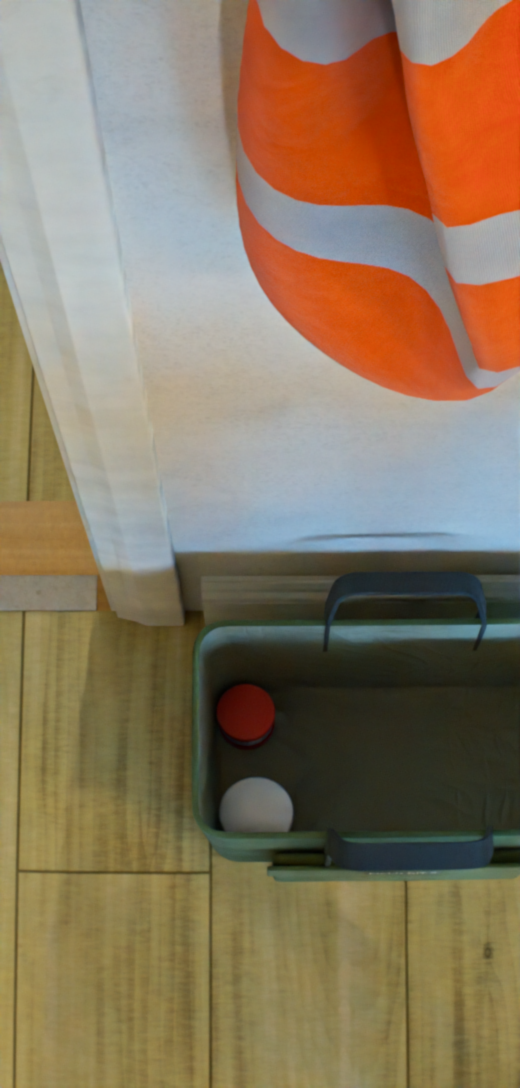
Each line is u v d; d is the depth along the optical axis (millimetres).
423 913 1837
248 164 841
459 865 1585
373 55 752
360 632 1710
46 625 1927
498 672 1848
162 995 1812
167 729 1894
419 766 1874
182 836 1861
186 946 1827
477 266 732
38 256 1104
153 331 1244
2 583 1937
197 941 1829
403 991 1813
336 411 1388
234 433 1432
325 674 1850
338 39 707
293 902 1840
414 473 1522
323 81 736
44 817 1866
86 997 1811
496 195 688
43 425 1993
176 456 1481
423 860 1585
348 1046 1796
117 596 1846
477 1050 1794
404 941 1828
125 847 1857
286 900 1841
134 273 1157
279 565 1774
